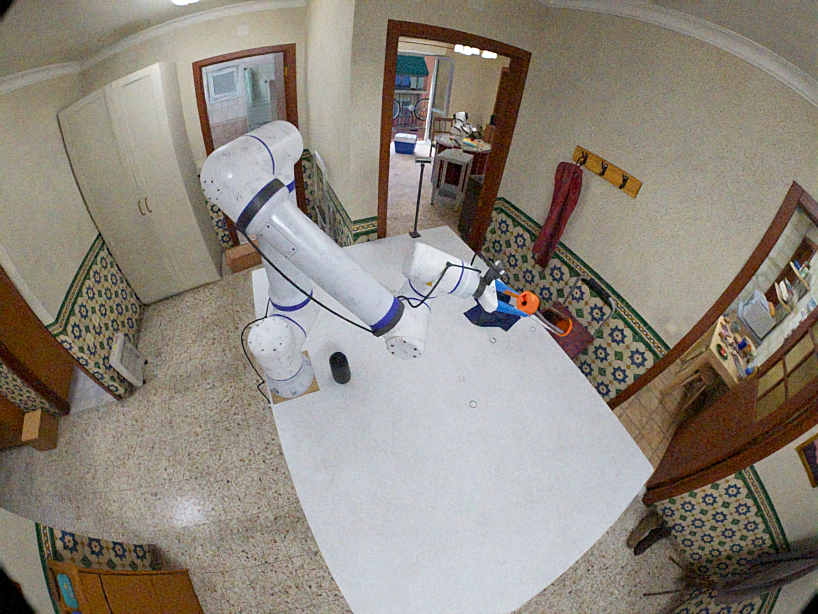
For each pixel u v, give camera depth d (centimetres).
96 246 132.2
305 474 78.3
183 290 228.9
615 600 78.5
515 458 89.2
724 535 58.9
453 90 534.1
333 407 97.5
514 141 172.8
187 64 132.6
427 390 107.0
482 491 80.3
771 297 177.8
